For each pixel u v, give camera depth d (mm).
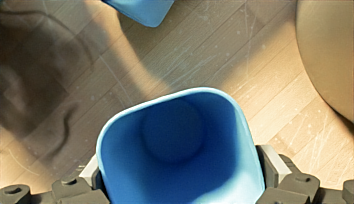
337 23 153
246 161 152
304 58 224
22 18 226
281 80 237
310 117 240
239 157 163
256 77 236
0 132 232
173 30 231
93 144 236
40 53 227
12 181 236
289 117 240
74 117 233
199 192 183
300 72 237
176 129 234
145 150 230
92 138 235
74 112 233
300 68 237
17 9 225
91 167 138
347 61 155
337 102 209
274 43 234
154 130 234
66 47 228
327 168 244
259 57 235
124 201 150
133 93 233
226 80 235
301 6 213
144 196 177
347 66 158
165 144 235
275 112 239
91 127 235
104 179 136
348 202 110
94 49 230
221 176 185
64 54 228
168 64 233
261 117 239
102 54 230
